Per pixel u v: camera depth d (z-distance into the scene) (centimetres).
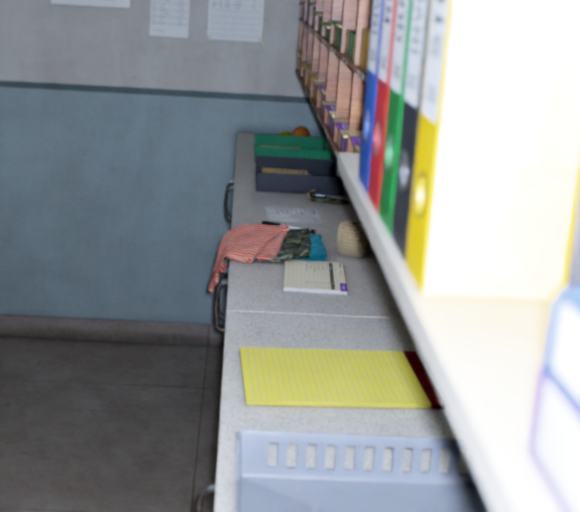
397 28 83.0
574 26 62.4
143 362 385.3
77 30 369.9
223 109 380.2
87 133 381.2
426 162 67.6
